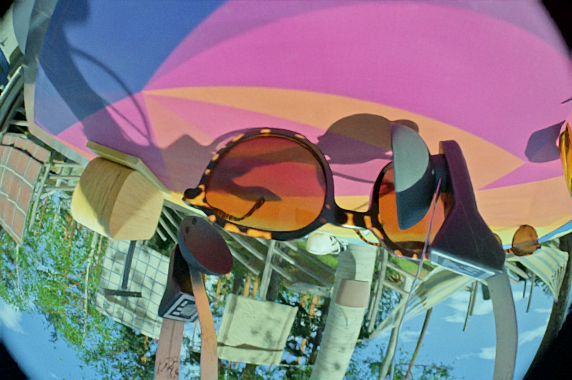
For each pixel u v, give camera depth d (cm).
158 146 14.1
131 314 64.3
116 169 18.0
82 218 14.7
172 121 10.1
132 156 18.0
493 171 6.7
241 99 7.5
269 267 170.3
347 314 96.6
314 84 6.1
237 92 7.2
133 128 11.7
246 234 6.8
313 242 38.5
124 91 7.6
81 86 6.9
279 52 5.1
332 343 91.2
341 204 18.8
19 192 45.0
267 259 162.7
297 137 8.6
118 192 16.9
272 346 85.2
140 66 6.0
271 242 168.2
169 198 46.8
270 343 85.5
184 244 8.0
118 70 6.1
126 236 20.4
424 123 6.1
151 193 27.1
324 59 5.0
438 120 5.7
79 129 13.5
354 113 6.9
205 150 13.1
